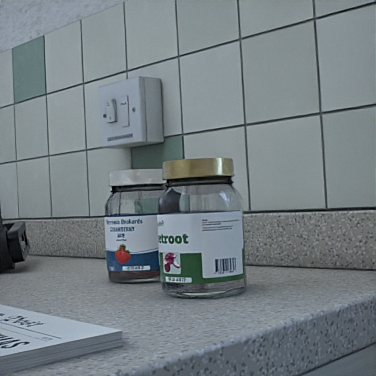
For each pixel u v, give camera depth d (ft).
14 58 3.503
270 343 1.198
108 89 2.706
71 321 1.207
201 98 2.496
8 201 3.581
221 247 1.586
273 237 2.228
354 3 2.006
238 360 1.126
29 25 3.431
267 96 2.266
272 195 2.261
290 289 1.668
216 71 2.436
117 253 1.967
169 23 2.614
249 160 2.332
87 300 1.657
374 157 1.973
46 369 0.962
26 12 3.452
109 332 1.084
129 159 2.816
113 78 2.883
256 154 2.308
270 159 2.263
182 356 1.027
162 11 2.643
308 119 2.145
